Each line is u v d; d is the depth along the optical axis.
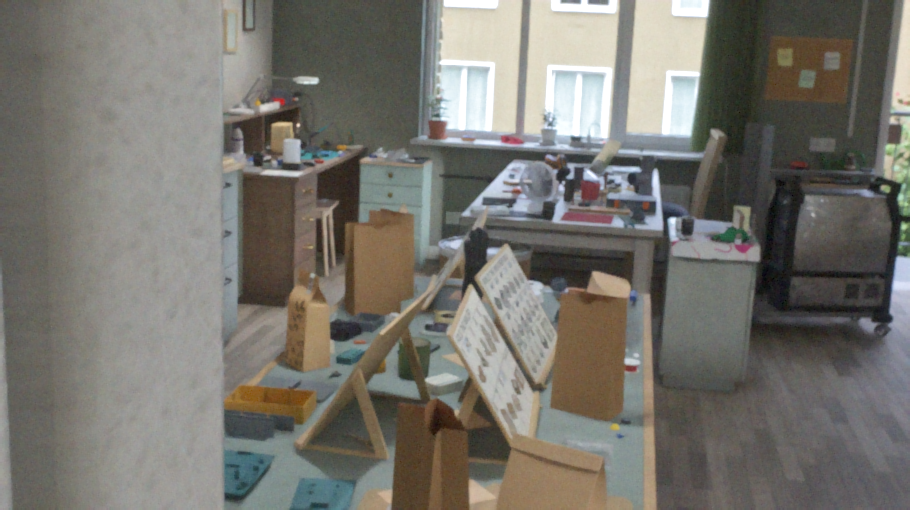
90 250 0.127
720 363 5.086
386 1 7.393
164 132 0.140
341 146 7.278
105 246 0.129
